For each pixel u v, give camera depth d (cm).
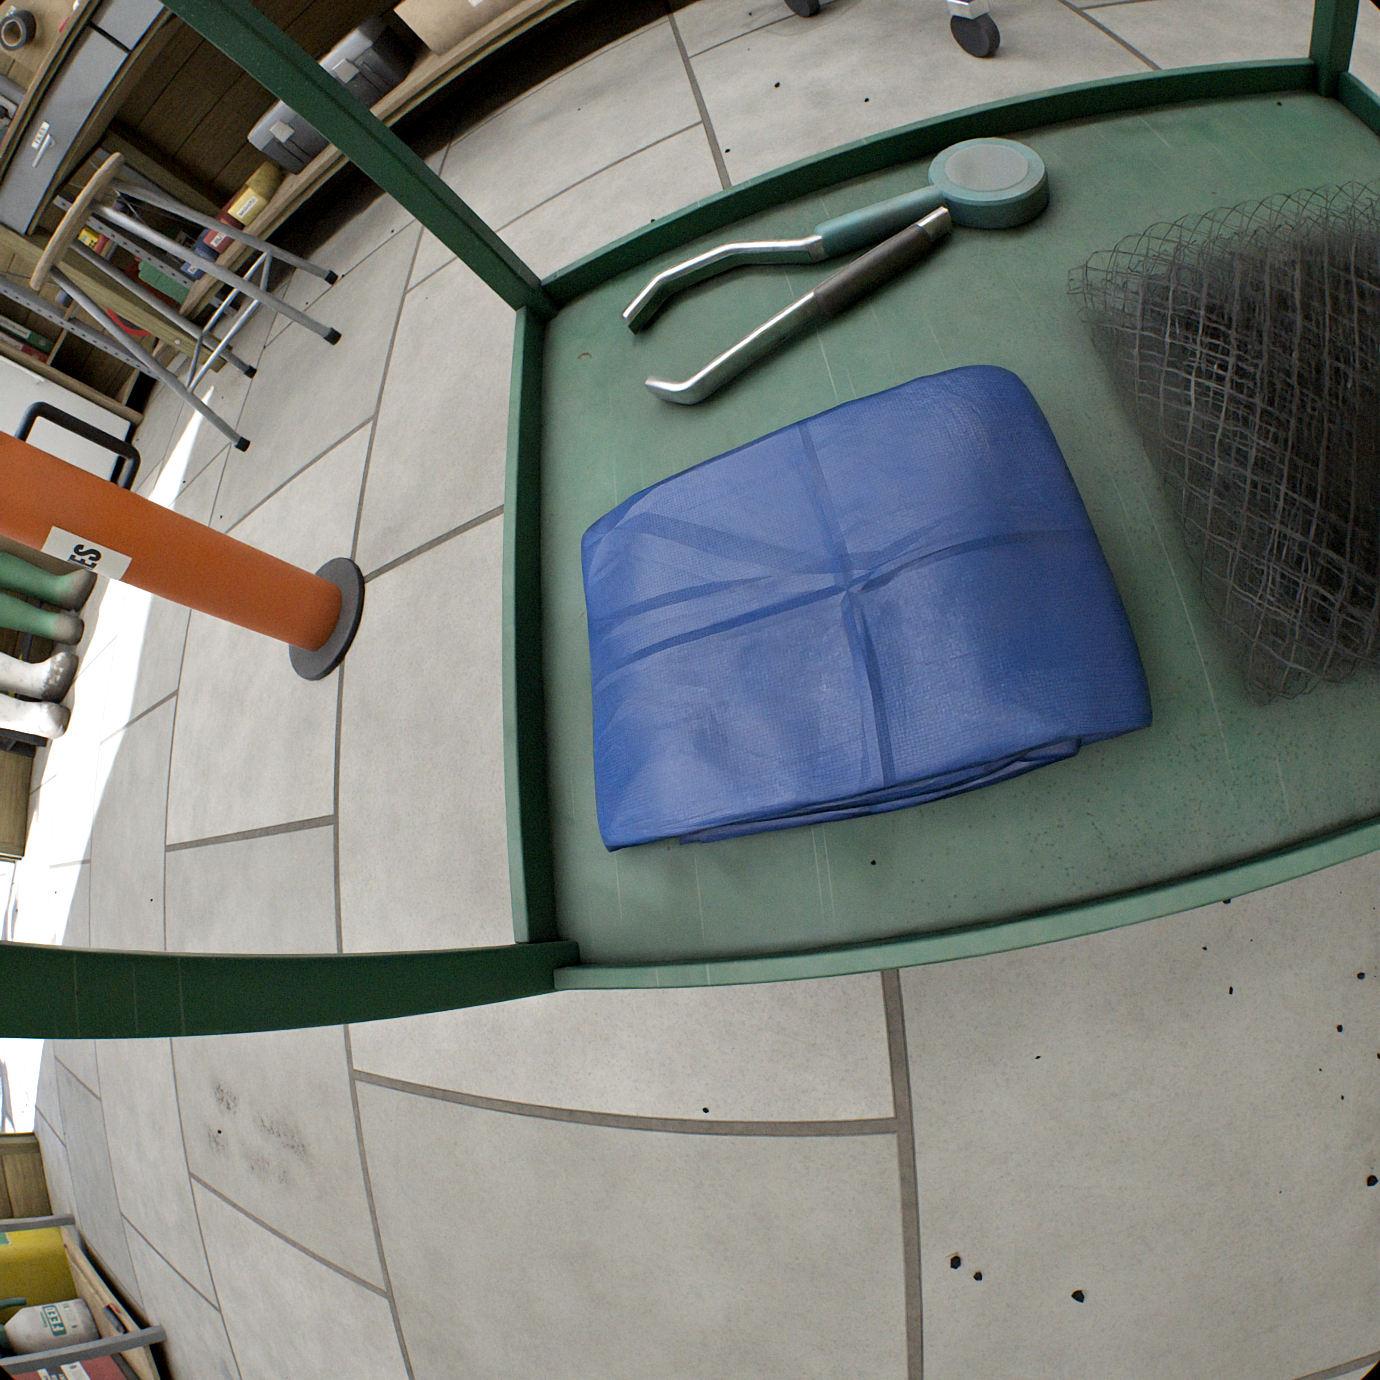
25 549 165.9
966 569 27.3
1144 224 30.9
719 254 43.2
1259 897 31.9
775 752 30.4
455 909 60.5
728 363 40.3
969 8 50.7
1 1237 91.6
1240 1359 20.6
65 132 70.0
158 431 173.9
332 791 73.5
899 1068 40.1
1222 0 42.4
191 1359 70.1
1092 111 33.6
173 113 113.0
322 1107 63.6
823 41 72.1
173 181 128.9
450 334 87.7
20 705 146.5
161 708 108.5
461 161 112.3
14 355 144.1
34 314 153.8
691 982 30.7
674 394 41.7
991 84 56.3
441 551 73.9
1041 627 25.7
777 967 29.1
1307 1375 17.0
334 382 103.3
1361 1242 19.7
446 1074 56.5
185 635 109.3
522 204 91.5
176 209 85.5
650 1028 48.9
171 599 61.7
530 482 46.4
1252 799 23.3
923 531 28.6
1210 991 31.9
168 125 115.8
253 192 118.9
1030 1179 33.6
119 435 190.1
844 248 39.9
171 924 89.9
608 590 37.6
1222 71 26.7
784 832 33.5
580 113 95.2
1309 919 29.6
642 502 37.4
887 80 63.8
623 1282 43.3
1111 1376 24.9
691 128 77.7
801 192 43.8
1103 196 32.6
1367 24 30.4
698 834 34.6
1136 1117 31.7
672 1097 46.6
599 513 44.3
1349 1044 25.6
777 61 75.0
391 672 72.9
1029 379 32.8
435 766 65.9
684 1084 46.5
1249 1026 29.8
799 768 29.6
